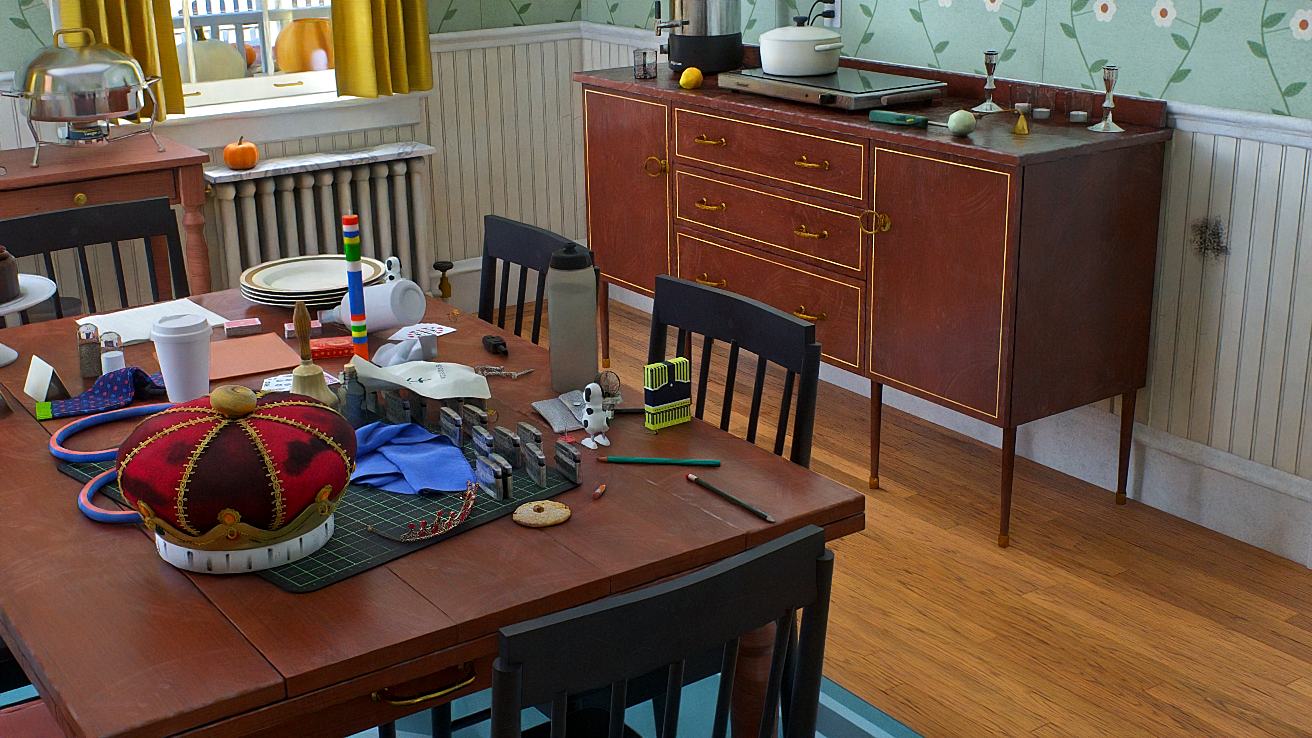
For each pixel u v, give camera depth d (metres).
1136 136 3.471
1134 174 3.529
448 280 5.462
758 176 4.041
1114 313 3.611
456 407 2.299
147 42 4.545
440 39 5.211
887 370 3.773
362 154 5.014
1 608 1.755
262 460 1.779
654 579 1.838
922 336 3.648
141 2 4.521
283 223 4.930
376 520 1.955
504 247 2.961
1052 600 3.356
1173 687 3.001
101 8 4.457
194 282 4.363
